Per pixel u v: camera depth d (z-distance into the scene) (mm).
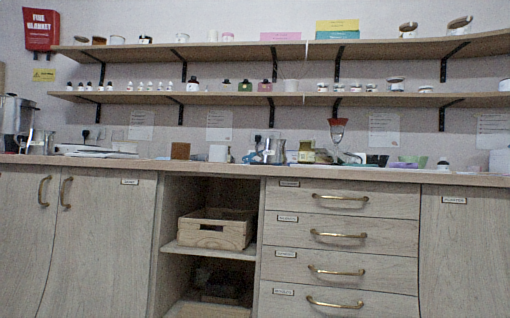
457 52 1453
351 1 1630
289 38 1481
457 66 1523
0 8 1959
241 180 1632
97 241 1131
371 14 1609
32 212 1183
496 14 1521
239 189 1630
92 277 1123
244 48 1517
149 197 1111
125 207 1123
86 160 1118
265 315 1016
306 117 1622
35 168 1195
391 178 948
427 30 1559
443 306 938
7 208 1200
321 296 992
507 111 1476
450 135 1504
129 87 1613
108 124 1802
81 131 1816
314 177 986
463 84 1513
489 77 1499
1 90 1917
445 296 938
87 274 1127
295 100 1508
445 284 940
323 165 1022
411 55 1502
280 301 1012
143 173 1122
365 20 1611
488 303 924
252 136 1651
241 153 1663
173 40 1777
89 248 1134
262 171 1013
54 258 1153
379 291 972
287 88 1507
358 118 1580
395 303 957
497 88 1490
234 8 1732
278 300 1013
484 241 932
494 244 929
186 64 1746
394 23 1587
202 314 1198
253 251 1129
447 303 937
